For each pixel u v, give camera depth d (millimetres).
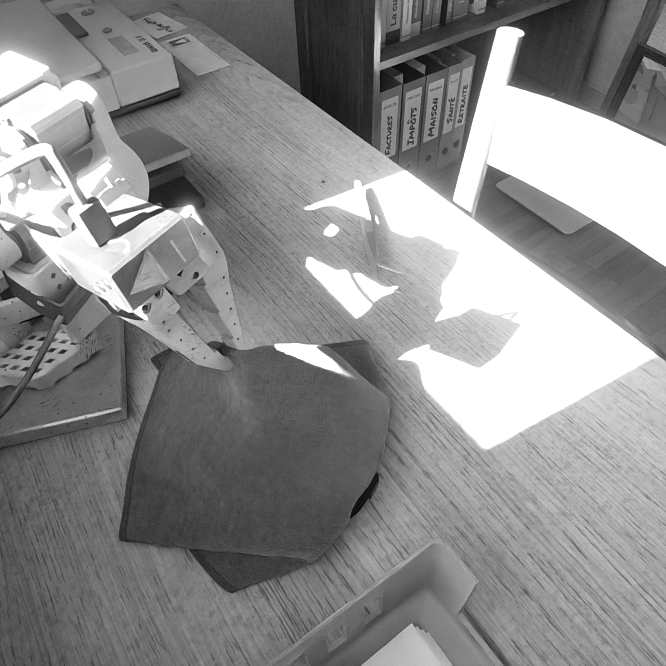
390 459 399
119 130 685
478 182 618
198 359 336
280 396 354
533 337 464
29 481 396
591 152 510
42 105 265
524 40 1966
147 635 332
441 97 1561
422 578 327
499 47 520
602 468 390
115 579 352
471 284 504
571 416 416
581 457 396
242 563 352
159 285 242
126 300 231
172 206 565
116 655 325
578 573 347
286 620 335
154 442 397
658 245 496
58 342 434
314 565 354
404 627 327
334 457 360
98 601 344
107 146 290
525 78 1982
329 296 500
